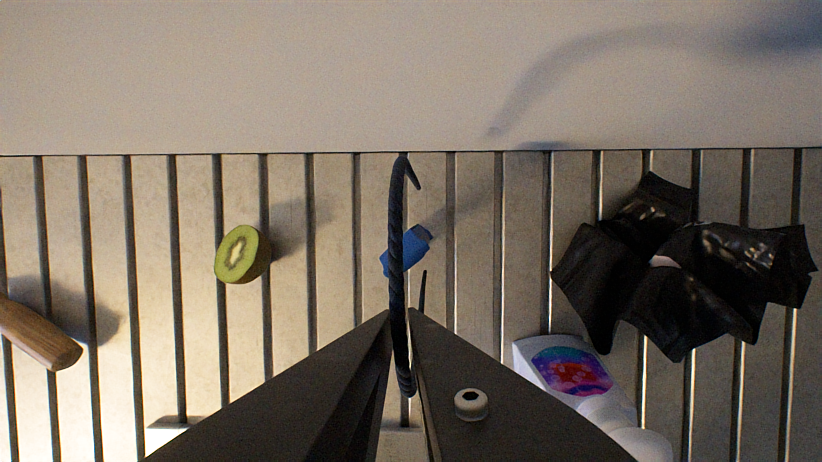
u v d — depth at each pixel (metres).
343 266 0.382
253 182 0.381
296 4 0.105
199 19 0.113
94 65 0.148
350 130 0.272
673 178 0.364
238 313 0.389
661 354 0.375
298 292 0.386
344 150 0.365
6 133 0.278
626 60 0.145
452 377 0.056
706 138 0.310
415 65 0.150
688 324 0.308
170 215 0.387
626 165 0.365
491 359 0.061
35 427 0.406
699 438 0.378
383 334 0.085
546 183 0.381
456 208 0.374
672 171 0.364
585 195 0.368
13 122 0.243
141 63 0.146
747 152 0.365
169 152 0.372
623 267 0.336
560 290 0.375
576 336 0.370
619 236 0.351
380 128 0.266
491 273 0.377
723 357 0.372
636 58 0.143
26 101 0.196
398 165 0.107
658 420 0.379
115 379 0.399
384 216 0.377
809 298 0.366
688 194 0.354
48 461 0.408
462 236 0.375
